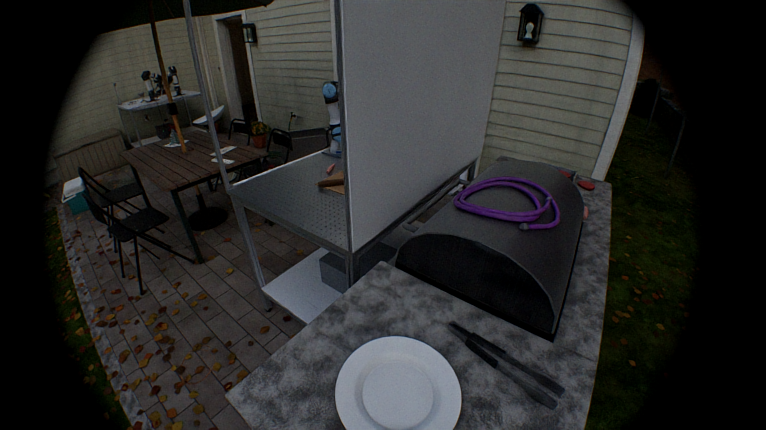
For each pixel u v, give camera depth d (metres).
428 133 1.176
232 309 1.936
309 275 1.895
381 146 0.936
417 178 1.230
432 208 3.089
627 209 3.088
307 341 0.732
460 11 1.062
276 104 4.552
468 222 0.828
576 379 0.624
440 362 0.658
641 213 3.014
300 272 1.919
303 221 1.194
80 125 3.954
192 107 5.398
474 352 0.701
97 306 1.886
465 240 0.768
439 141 1.289
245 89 7.981
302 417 0.573
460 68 1.223
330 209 1.270
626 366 1.511
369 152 0.894
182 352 1.637
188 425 1.285
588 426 1.257
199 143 2.701
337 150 1.832
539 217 0.875
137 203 3.219
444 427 0.536
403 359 0.680
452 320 0.787
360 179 0.902
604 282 0.892
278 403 0.596
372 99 0.822
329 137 3.469
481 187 1.034
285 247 2.522
